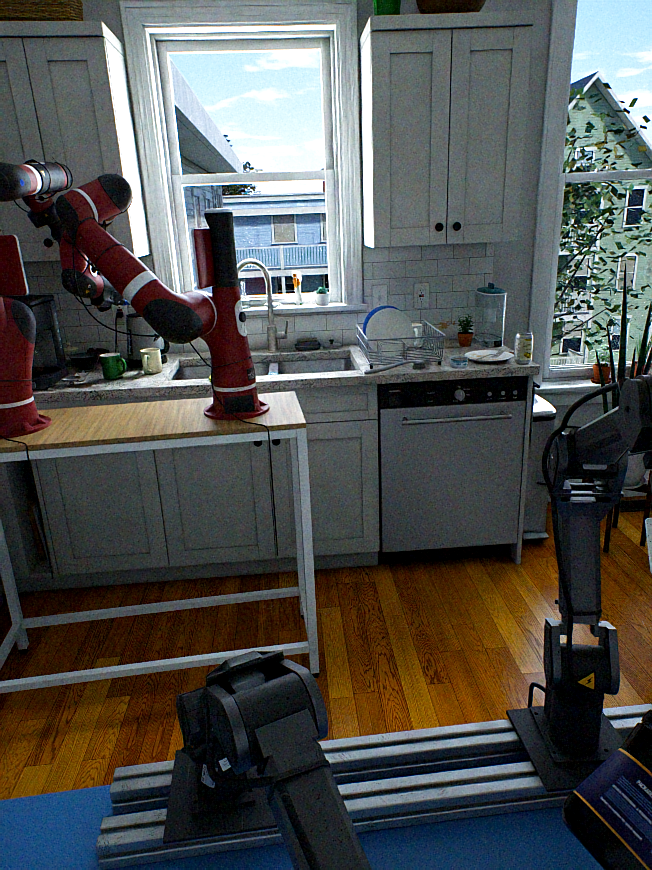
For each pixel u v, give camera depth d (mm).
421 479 2657
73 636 2475
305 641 2384
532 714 939
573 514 843
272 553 2733
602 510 835
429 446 2611
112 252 1721
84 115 2398
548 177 2881
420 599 2612
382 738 917
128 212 2509
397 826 829
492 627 2422
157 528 2655
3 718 2085
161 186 2781
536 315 3083
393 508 2691
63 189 2466
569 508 839
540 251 2985
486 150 2538
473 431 2603
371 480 2655
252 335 3020
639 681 2128
